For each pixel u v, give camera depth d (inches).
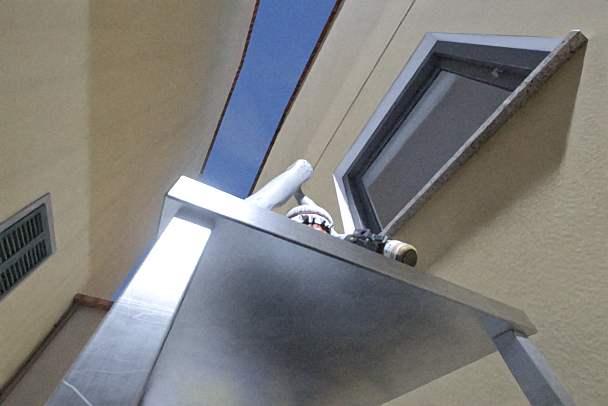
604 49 19.56
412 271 13.86
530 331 16.05
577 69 20.82
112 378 5.42
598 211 16.36
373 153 61.07
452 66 45.27
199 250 8.87
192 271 8.17
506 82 33.17
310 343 16.61
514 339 15.45
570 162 18.79
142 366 5.81
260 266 11.80
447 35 42.66
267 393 22.31
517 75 32.02
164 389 21.34
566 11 23.65
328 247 11.72
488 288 20.70
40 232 98.62
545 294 17.22
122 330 6.12
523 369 14.54
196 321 14.71
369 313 14.46
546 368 14.35
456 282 23.45
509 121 24.75
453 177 28.56
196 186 10.38
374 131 59.52
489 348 17.46
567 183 18.47
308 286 12.80
